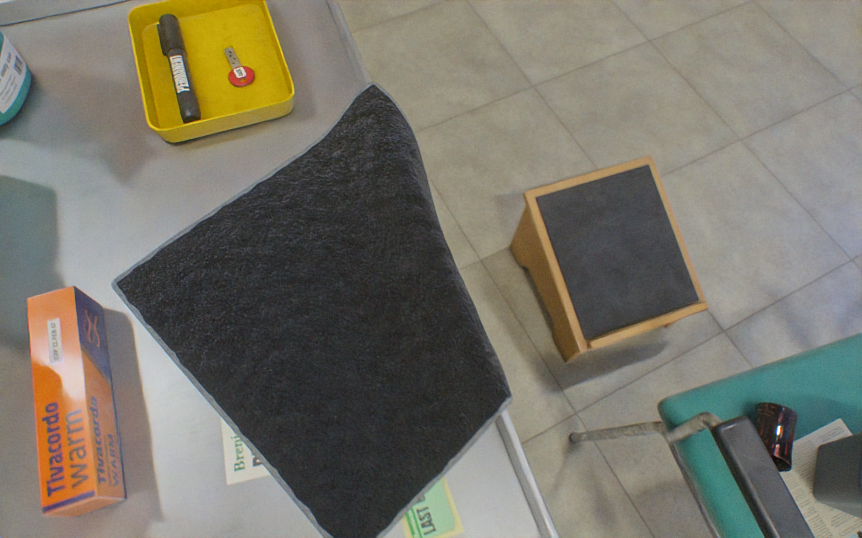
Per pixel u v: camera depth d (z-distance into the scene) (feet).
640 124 5.518
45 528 1.207
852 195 5.240
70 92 1.718
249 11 1.878
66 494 1.112
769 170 5.332
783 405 2.841
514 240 4.725
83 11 1.865
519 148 5.342
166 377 1.356
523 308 4.642
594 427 4.245
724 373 4.461
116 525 1.215
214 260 1.474
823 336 4.625
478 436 1.268
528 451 4.154
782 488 1.983
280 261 1.480
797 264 4.907
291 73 1.781
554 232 4.058
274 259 1.482
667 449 4.194
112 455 1.230
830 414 2.829
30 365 1.357
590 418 4.273
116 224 1.529
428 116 5.470
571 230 4.078
